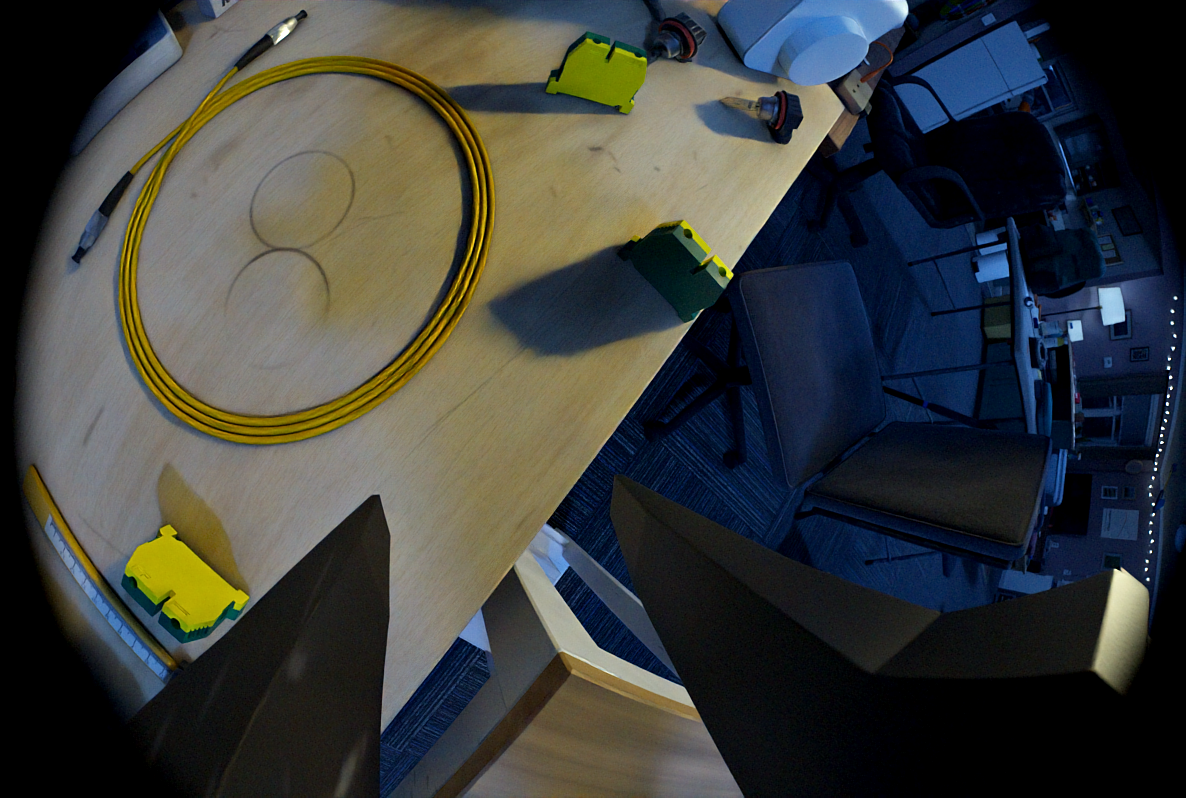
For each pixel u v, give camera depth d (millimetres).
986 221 3315
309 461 127
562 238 171
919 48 1755
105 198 68
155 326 95
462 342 153
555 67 171
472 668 870
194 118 90
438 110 145
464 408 153
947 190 1074
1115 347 1871
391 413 141
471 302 155
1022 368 934
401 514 141
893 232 1820
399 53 137
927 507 474
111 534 79
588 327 175
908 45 2152
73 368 70
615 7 190
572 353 172
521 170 164
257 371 118
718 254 208
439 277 149
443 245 150
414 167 144
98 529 75
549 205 169
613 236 182
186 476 102
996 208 890
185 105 88
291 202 122
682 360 1148
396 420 142
